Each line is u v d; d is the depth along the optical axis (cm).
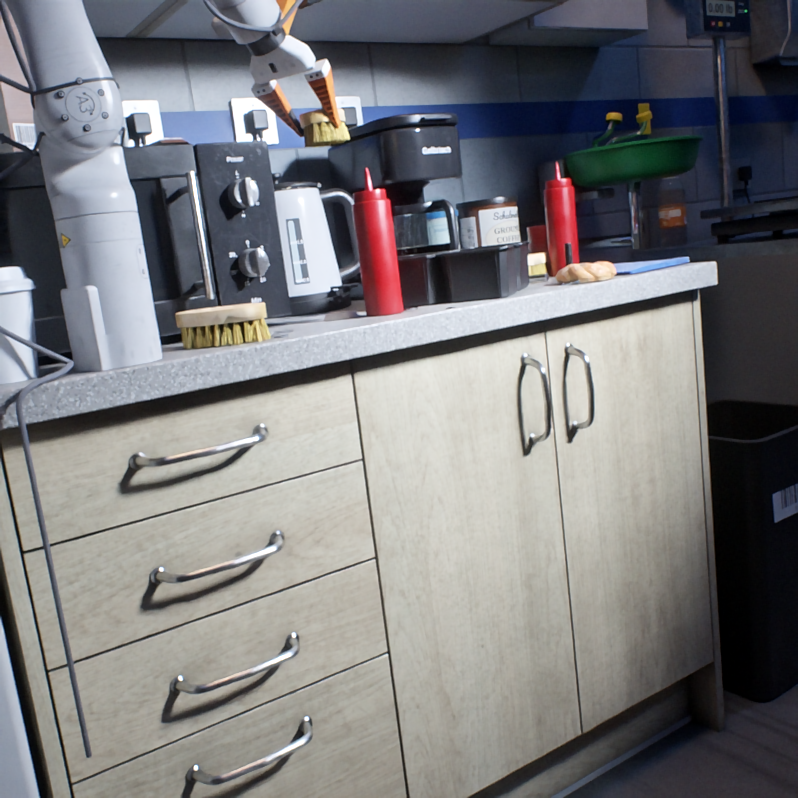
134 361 100.4
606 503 148.5
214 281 124.9
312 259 148.9
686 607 162.6
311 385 115.8
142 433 104.0
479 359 130.9
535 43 203.6
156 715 107.9
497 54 200.7
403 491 125.4
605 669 151.9
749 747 165.7
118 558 103.7
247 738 115.1
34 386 92.1
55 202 97.7
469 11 166.4
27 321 99.2
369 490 122.2
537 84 207.9
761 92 254.0
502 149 203.8
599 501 147.6
